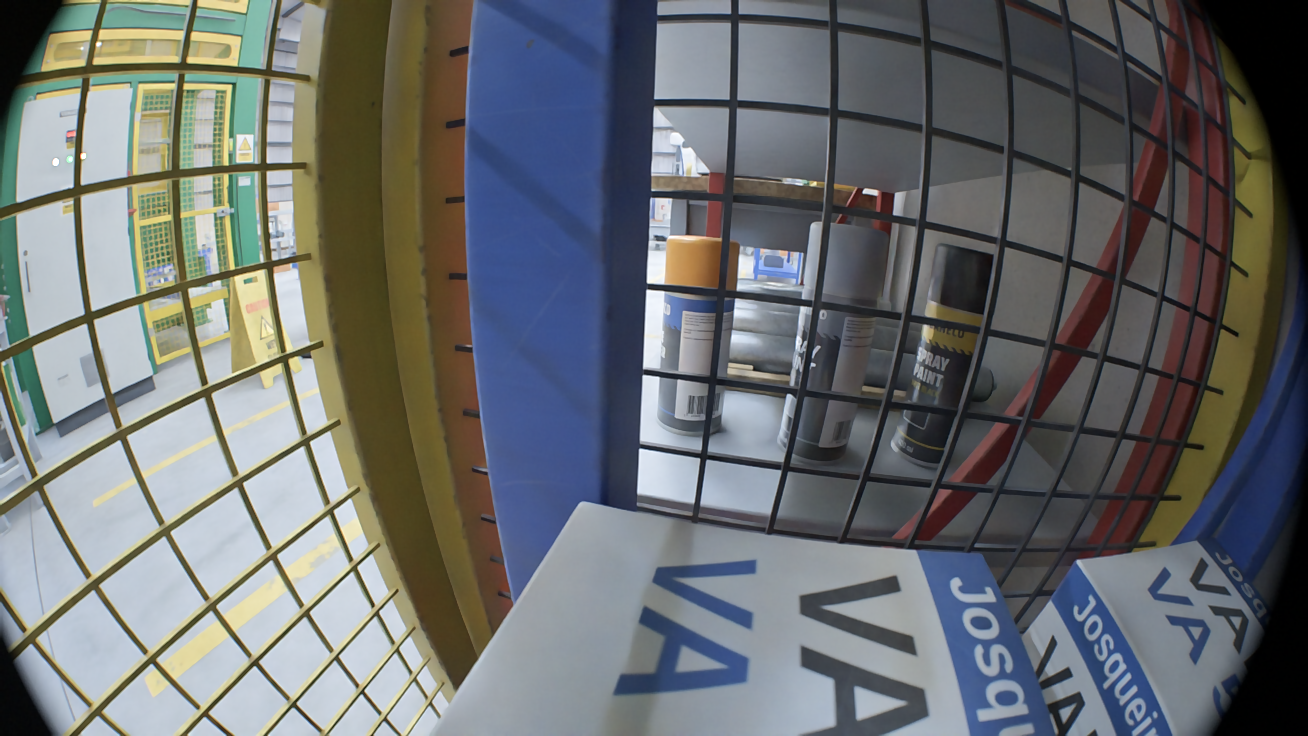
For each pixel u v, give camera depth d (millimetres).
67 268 835
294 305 3733
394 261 190
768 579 82
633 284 112
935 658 57
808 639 66
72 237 826
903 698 51
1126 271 133
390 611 728
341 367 166
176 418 1315
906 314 152
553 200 89
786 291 925
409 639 673
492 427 116
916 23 151
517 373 108
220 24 1441
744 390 485
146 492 81
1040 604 293
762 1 172
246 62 1831
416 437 228
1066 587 70
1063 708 51
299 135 129
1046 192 354
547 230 92
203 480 978
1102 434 136
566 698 56
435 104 167
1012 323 457
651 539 94
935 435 320
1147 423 162
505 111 84
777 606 75
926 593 73
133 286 1320
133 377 1388
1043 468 311
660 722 53
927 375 318
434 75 160
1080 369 306
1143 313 206
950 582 74
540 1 72
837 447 334
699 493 208
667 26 219
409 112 160
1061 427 144
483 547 271
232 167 100
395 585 219
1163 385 148
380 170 166
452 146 188
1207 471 96
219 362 2045
